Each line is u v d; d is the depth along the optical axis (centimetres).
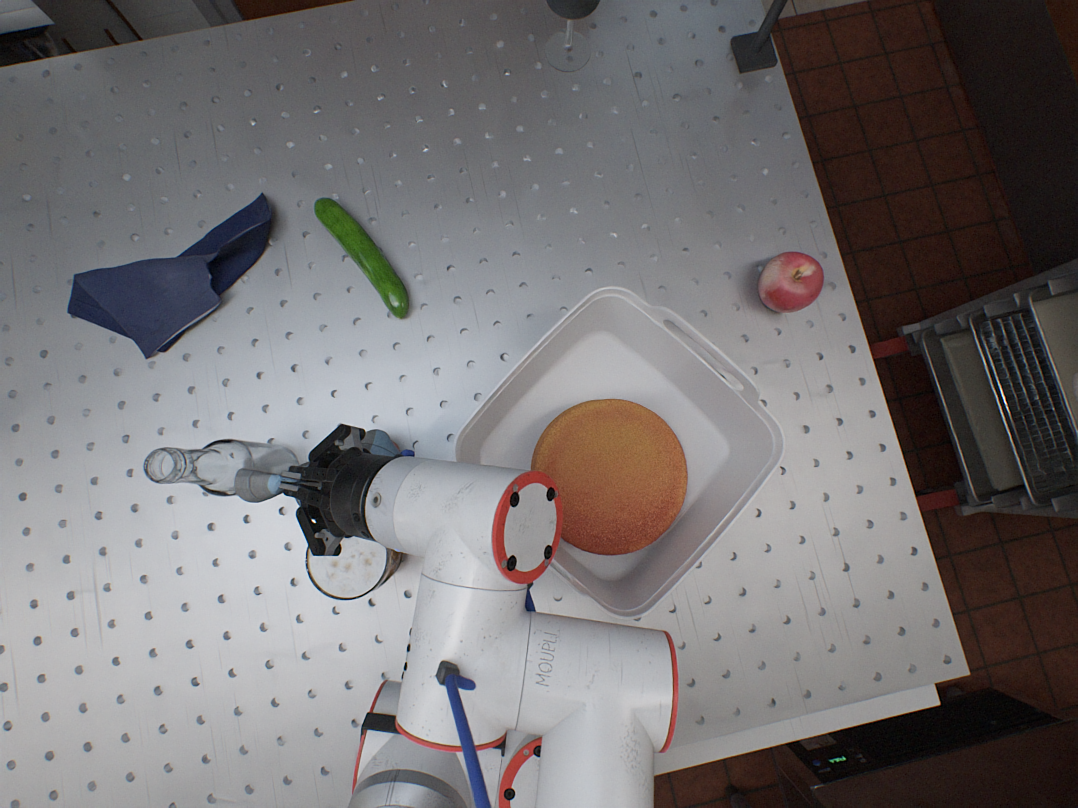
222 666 75.0
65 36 127.4
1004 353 127.8
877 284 166.6
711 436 75.5
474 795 26.4
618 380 76.4
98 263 82.3
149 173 84.2
